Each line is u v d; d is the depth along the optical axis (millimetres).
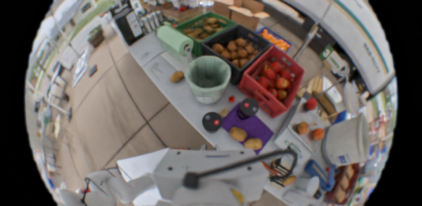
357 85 1182
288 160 557
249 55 773
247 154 153
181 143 1288
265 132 628
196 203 62
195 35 831
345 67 1398
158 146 1259
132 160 581
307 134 512
